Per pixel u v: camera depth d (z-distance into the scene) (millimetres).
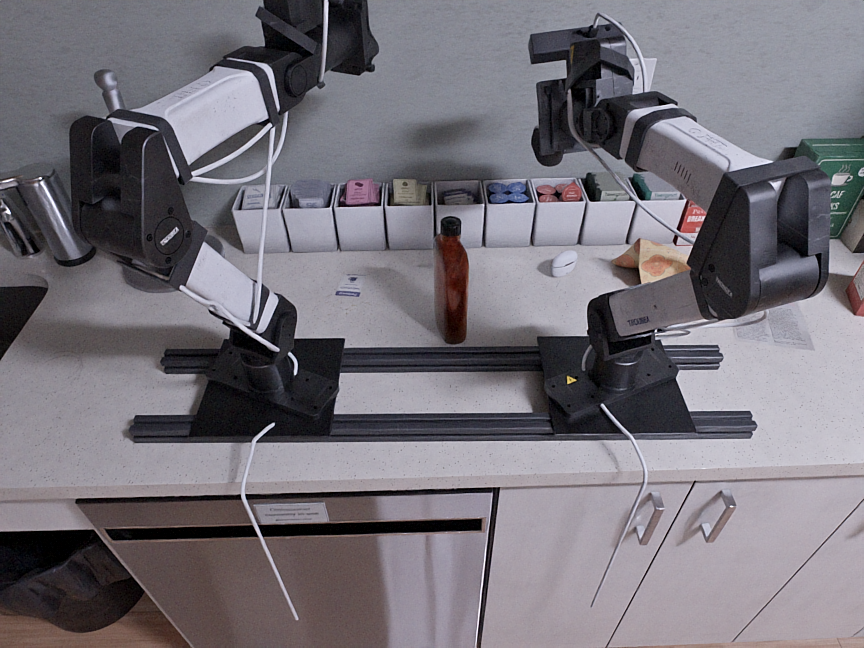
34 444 851
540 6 980
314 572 1007
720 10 991
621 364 812
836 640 1456
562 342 940
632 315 739
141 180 514
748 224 503
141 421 843
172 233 561
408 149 1150
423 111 1099
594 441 846
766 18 1001
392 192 1197
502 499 894
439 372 946
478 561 995
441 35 1008
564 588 1122
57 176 1074
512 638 1295
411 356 930
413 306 1063
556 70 1053
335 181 1193
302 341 948
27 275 1148
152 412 892
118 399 911
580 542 996
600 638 1311
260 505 849
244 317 734
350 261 1162
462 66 1044
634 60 1039
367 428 828
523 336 1004
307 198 1114
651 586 1128
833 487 899
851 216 1166
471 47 1023
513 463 820
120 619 1511
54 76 1035
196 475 811
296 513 867
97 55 1013
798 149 1131
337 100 1080
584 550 1017
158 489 810
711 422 830
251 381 843
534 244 1188
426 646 1265
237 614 1122
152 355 980
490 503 867
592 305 814
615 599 1165
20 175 1038
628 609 1202
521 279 1116
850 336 996
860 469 825
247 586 1038
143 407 899
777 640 1358
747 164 540
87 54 1011
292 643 1233
